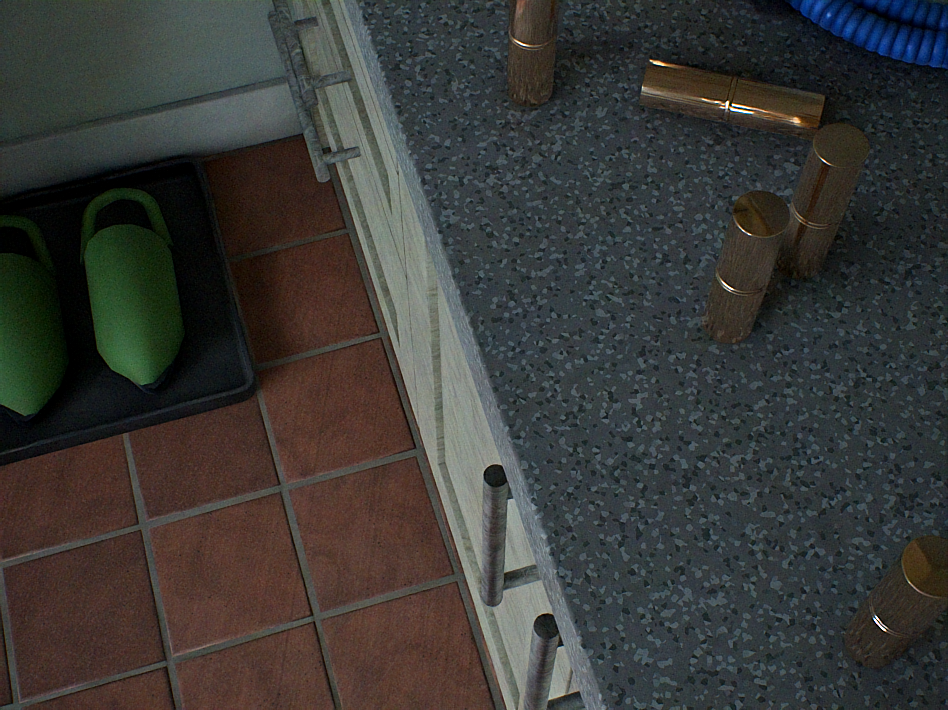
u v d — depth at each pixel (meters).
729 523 0.522
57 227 1.677
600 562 0.515
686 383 0.551
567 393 0.549
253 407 1.565
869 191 0.596
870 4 0.630
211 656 1.426
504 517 0.653
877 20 0.622
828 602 0.507
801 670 0.495
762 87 0.597
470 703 1.402
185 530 1.494
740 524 0.522
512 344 0.560
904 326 0.564
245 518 1.500
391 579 1.467
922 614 0.441
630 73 0.628
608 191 0.597
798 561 0.515
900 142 0.609
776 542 0.519
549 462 0.535
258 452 1.538
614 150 0.607
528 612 0.928
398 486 1.519
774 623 0.504
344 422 1.555
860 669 0.496
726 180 0.599
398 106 0.619
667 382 0.552
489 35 0.639
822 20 0.631
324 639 1.436
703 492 0.529
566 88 0.624
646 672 0.495
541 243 0.584
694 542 0.519
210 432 1.550
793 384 0.551
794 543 0.519
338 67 1.226
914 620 0.447
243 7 1.553
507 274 0.576
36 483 1.521
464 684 1.411
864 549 0.517
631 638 0.501
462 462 1.151
